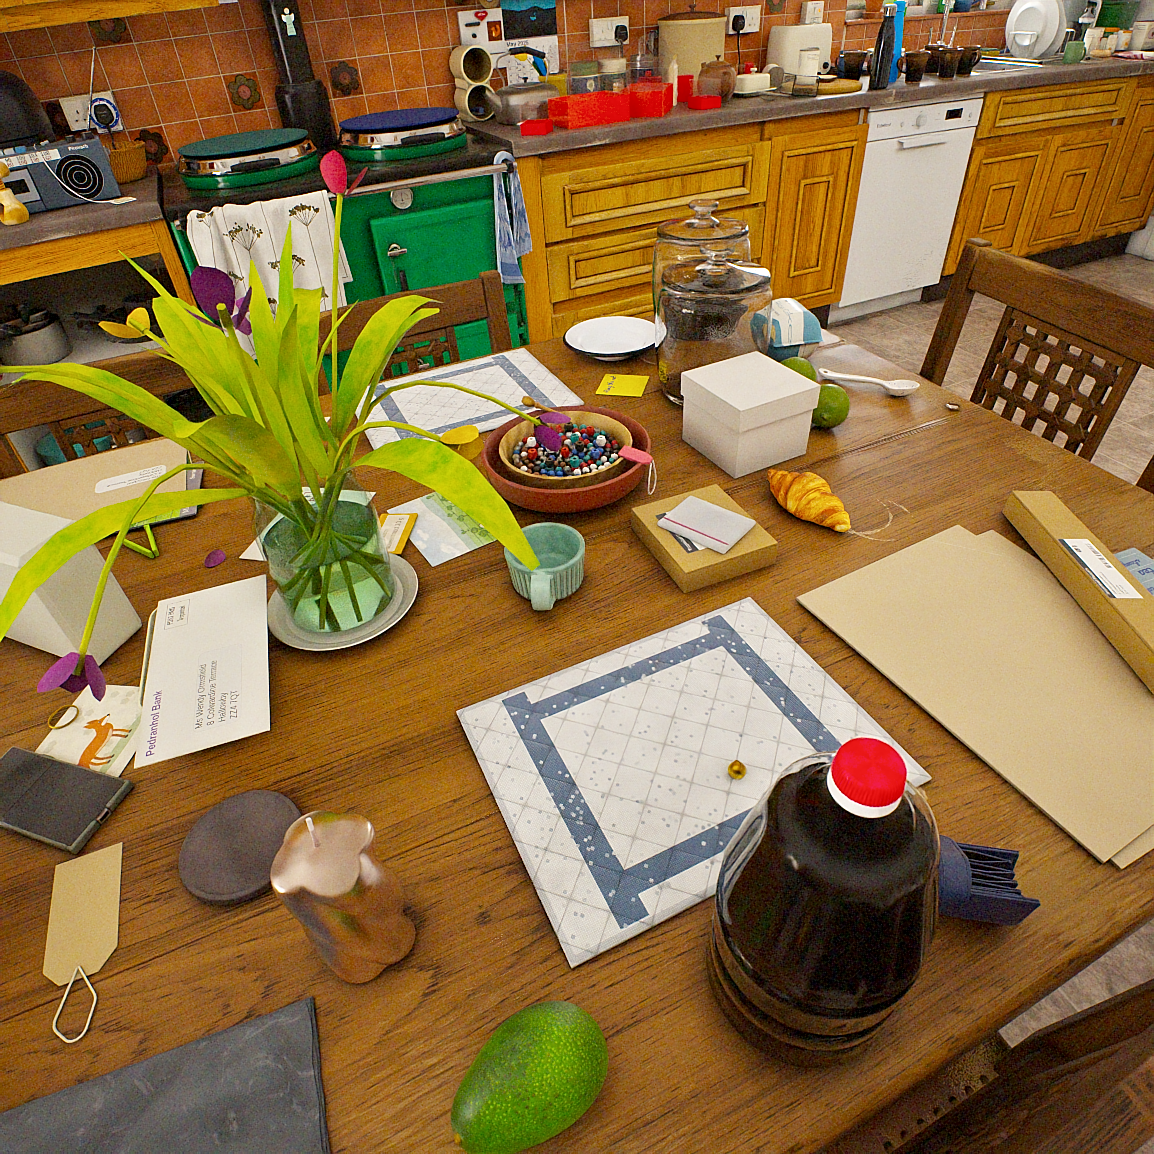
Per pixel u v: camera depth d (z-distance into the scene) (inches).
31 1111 17.58
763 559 32.08
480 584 32.76
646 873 21.69
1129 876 20.72
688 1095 17.42
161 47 84.11
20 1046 18.97
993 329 121.68
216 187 77.02
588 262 97.82
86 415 45.34
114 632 30.40
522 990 19.53
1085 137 122.40
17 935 21.39
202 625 27.76
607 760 24.89
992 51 126.68
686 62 101.82
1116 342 40.12
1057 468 37.03
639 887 21.37
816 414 40.23
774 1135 16.66
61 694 29.04
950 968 19.21
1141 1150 37.85
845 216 110.49
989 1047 28.09
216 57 86.98
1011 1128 16.80
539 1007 17.14
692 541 32.18
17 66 79.46
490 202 85.41
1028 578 30.41
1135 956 45.57
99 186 73.79
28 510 28.71
